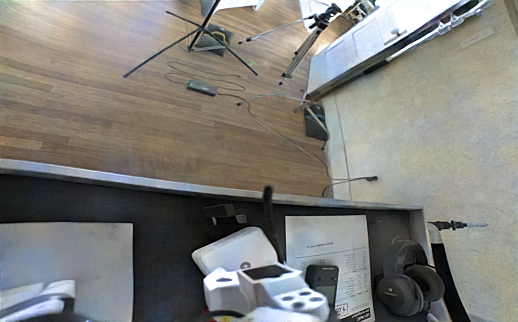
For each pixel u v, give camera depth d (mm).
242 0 1856
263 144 1559
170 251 262
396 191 1319
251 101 1652
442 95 1184
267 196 127
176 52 1472
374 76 1651
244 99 1615
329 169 1810
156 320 221
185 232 281
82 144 987
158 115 1249
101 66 1158
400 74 1453
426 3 1254
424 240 521
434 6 1186
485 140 968
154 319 221
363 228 455
